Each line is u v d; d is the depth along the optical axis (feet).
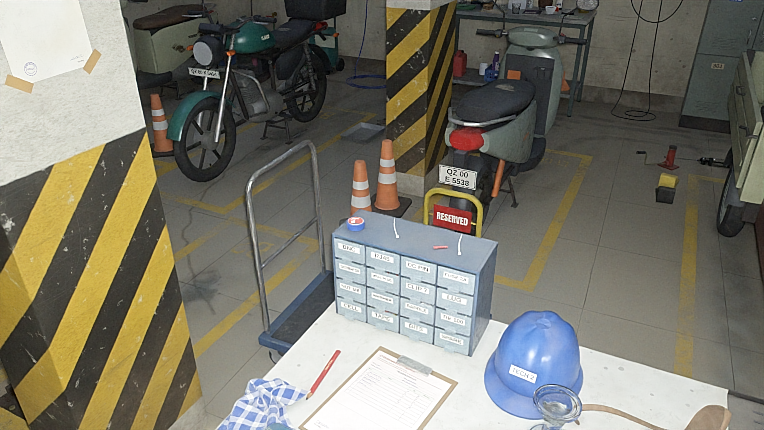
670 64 17.056
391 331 5.088
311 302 8.482
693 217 11.839
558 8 16.906
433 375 4.606
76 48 4.539
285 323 8.065
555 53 12.080
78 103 4.663
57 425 5.577
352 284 5.332
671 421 4.211
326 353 4.844
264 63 14.804
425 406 4.320
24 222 4.465
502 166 10.597
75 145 4.719
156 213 5.678
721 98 15.574
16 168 4.317
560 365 4.252
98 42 4.707
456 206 9.968
